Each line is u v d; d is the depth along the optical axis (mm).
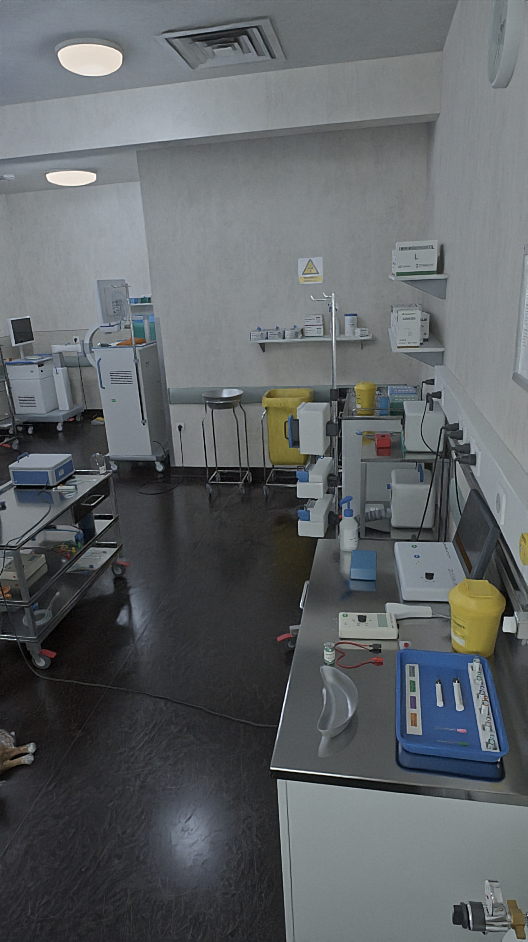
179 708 2502
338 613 1569
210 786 2106
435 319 3545
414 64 3298
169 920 1663
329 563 1842
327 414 2510
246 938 1607
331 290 4630
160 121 3652
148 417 5469
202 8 2585
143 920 1667
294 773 1080
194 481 5305
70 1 2446
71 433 7274
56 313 7742
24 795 2106
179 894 1734
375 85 3370
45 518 2838
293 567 3655
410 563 1723
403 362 4719
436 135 3570
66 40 2836
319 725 1144
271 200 4481
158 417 5724
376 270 4516
